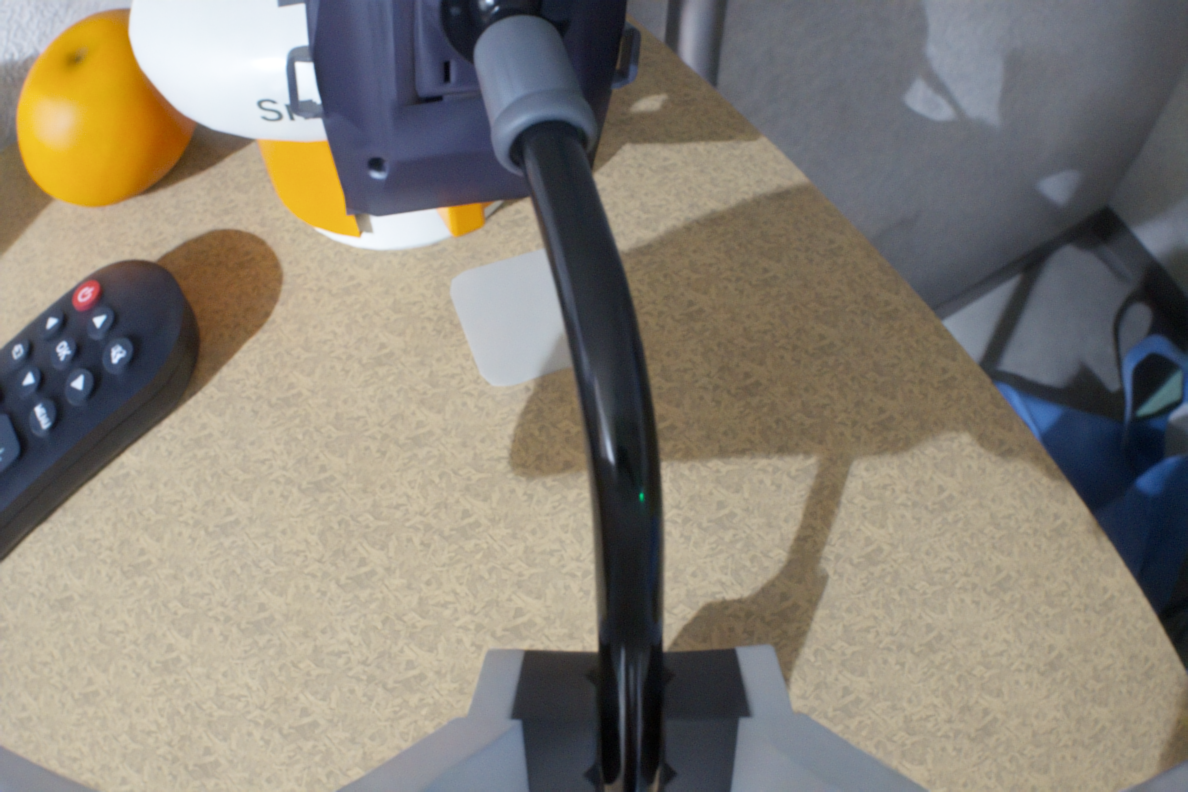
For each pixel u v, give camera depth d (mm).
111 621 150
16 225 220
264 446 179
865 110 622
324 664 151
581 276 75
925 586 165
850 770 65
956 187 861
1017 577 166
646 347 199
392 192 132
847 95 590
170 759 134
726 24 458
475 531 170
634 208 226
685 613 161
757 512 175
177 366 176
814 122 598
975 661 154
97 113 179
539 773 80
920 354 201
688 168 237
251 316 200
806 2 475
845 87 579
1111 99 931
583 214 77
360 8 106
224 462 176
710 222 225
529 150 82
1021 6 603
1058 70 755
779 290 211
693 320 204
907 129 686
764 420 188
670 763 79
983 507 176
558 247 77
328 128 123
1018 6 601
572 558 167
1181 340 1316
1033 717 146
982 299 1334
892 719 148
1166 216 1253
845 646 157
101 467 172
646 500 73
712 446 184
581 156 82
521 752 79
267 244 215
